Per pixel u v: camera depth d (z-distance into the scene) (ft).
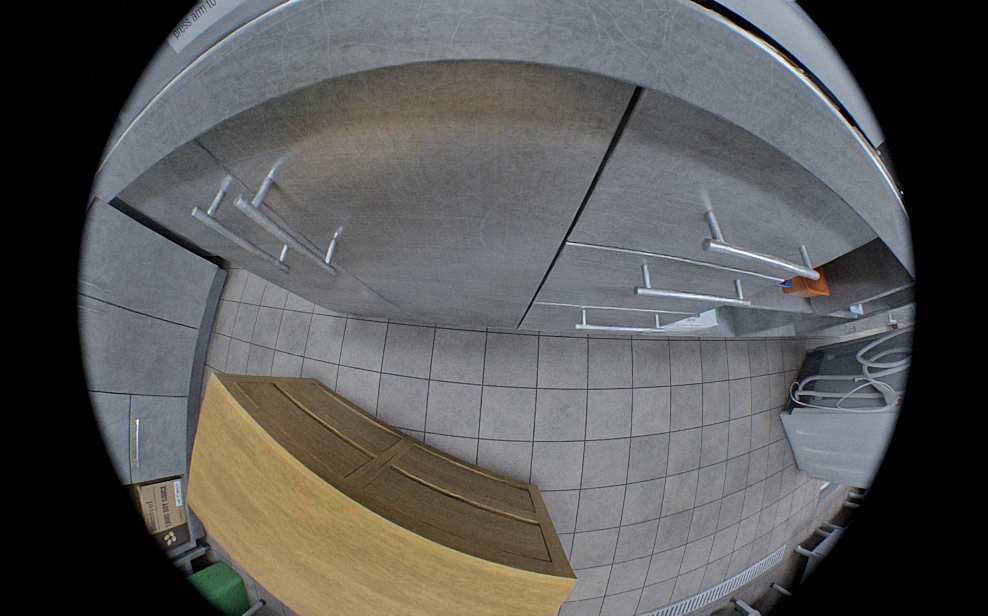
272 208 0.667
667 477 2.335
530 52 0.236
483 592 0.877
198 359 2.484
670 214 0.608
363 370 2.761
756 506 1.973
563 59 0.240
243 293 3.037
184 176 0.405
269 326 2.882
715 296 0.892
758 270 0.805
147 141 0.189
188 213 0.599
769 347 2.870
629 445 2.509
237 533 0.807
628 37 0.189
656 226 0.677
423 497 1.442
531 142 0.459
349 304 2.130
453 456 2.477
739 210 0.508
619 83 0.299
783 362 2.770
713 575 1.625
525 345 2.907
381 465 1.627
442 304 1.830
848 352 1.733
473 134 0.448
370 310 2.306
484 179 0.582
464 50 0.237
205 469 0.945
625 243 0.803
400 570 0.909
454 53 0.241
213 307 2.870
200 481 0.893
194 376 2.355
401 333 2.923
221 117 0.245
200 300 2.485
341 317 2.965
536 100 0.362
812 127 0.169
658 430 2.554
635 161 0.460
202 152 0.352
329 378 2.705
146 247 1.411
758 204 0.459
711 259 0.804
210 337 2.755
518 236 0.839
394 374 2.763
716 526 1.973
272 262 0.833
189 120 0.213
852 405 1.200
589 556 2.017
